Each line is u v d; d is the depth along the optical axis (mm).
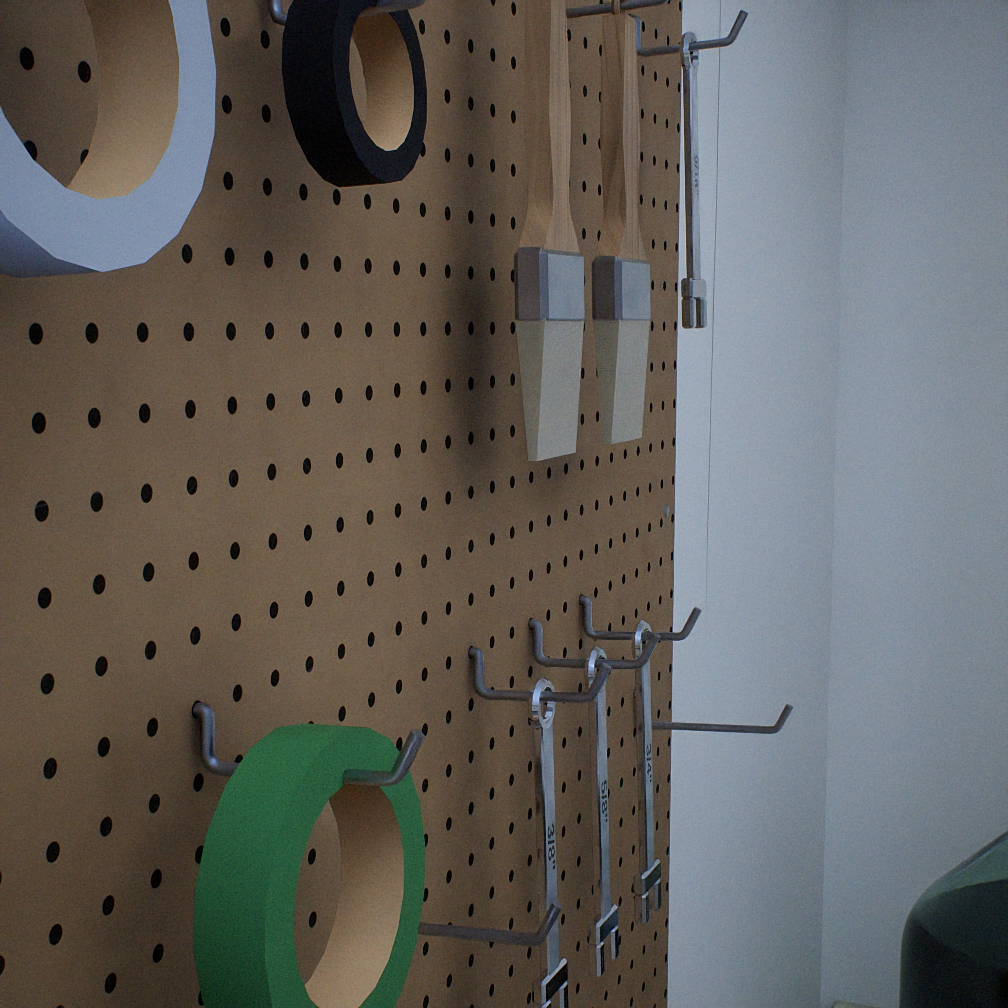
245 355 548
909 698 1679
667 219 1000
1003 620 1633
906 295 1635
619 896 975
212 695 539
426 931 649
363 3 522
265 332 560
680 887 1194
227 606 545
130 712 496
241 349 546
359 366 626
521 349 690
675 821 1172
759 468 1366
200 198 518
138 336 491
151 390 498
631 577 967
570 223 713
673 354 1027
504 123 750
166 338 504
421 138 562
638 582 980
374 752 529
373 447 641
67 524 463
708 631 1234
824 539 1650
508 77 752
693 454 1170
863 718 1701
